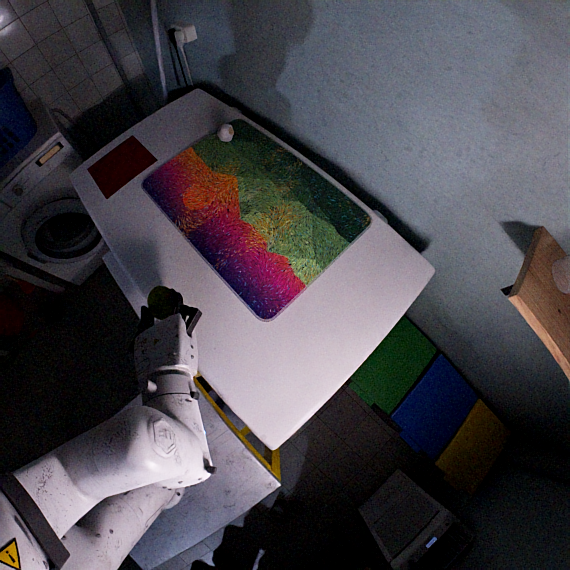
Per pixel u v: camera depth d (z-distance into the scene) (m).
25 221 0.836
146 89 1.275
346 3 0.316
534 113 0.237
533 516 0.486
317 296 0.517
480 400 0.818
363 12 0.312
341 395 1.231
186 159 0.624
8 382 1.180
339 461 1.124
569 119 0.198
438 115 0.373
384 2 0.274
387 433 1.164
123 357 1.273
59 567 0.083
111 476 0.158
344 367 0.474
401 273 0.534
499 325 0.584
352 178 0.700
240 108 0.843
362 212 0.575
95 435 0.178
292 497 1.065
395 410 0.828
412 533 0.667
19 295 1.369
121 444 0.162
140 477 0.161
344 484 1.084
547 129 0.235
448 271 0.639
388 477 1.088
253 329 0.496
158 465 0.171
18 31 0.535
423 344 0.894
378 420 1.188
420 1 0.237
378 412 1.057
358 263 0.540
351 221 0.567
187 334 0.367
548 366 0.487
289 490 1.077
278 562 0.936
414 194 0.562
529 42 0.174
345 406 1.214
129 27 0.881
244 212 0.571
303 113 0.643
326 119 0.600
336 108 0.547
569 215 0.279
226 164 0.616
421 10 0.248
